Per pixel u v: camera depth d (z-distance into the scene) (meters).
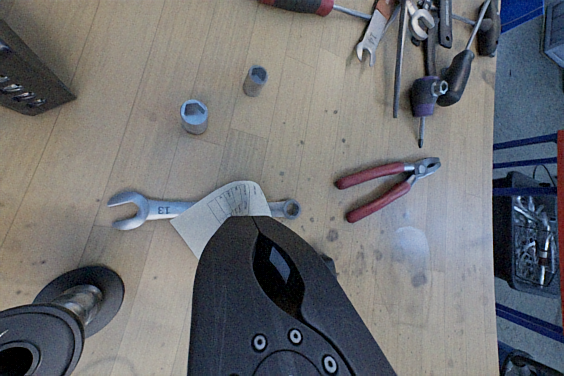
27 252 0.151
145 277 0.173
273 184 0.221
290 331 0.072
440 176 0.318
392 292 0.264
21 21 0.162
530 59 2.235
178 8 0.203
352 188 0.257
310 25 0.258
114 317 0.164
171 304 0.178
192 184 0.193
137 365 0.167
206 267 0.089
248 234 0.119
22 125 0.156
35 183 0.156
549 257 1.347
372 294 0.253
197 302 0.075
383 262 0.263
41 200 0.156
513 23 1.564
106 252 0.166
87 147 0.168
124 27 0.185
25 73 0.127
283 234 0.124
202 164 0.197
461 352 0.295
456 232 0.318
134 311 0.169
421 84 0.285
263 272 0.128
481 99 0.375
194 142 0.197
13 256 0.149
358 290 0.246
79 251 0.160
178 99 0.195
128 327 0.167
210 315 0.072
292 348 0.067
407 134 0.301
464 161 0.342
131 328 0.167
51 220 0.157
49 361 0.108
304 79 0.247
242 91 0.218
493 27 0.369
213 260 0.094
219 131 0.206
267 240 0.120
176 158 0.190
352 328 0.077
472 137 0.356
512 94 2.066
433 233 0.301
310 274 0.096
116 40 0.182
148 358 0.169
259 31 0.232
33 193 0.155
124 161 0.175
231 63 0.217
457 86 0.296
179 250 0.184
